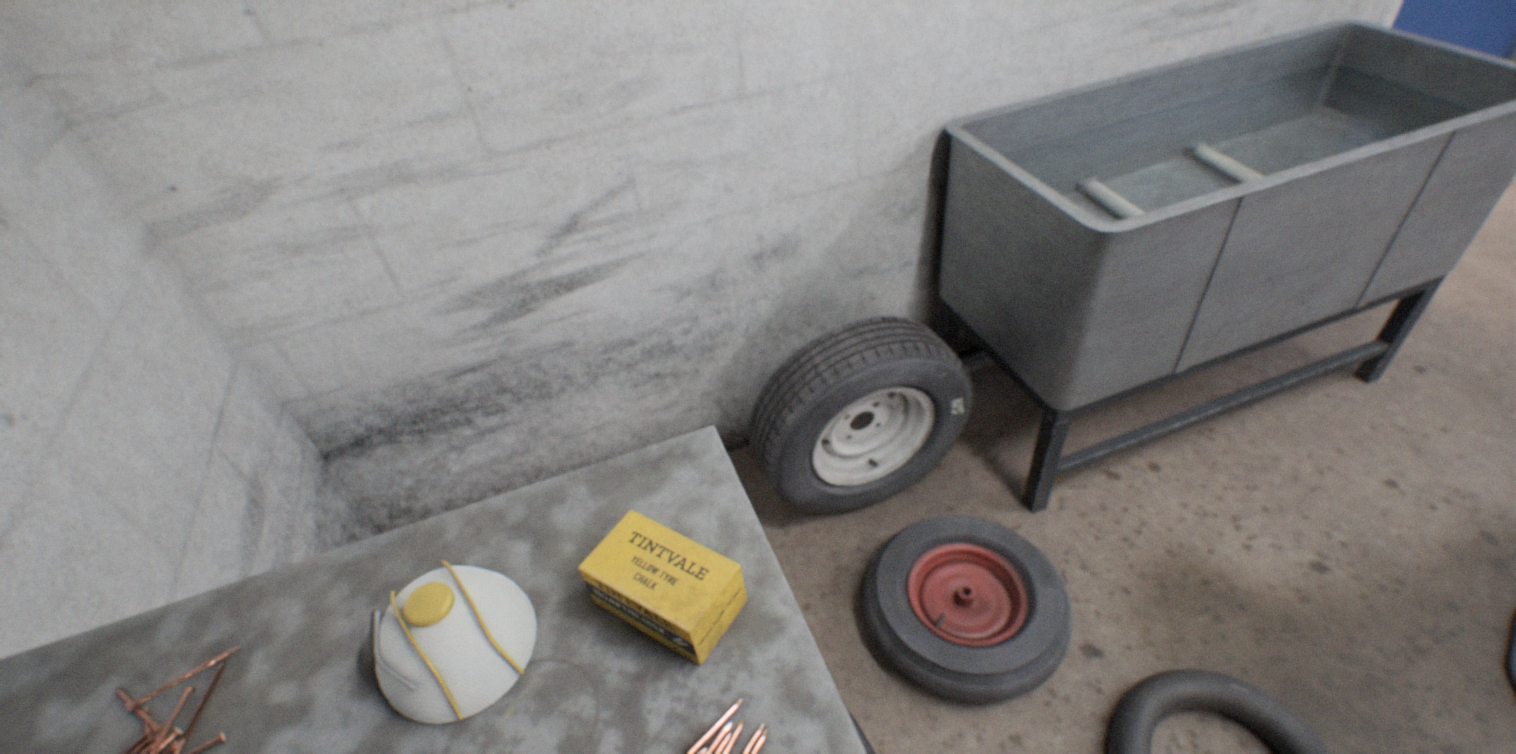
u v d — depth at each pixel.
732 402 1.775
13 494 0.717
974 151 1.412
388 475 1.552
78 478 0.806
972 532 1.522
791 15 1.250
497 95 1.166
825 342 1.444
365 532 1.553
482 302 1.380
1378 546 1.523
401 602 0.538
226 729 0.531
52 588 0.726
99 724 0.543
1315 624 1.415
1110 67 1.552
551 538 0.631
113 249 1.004
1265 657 1.377
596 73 1.198
